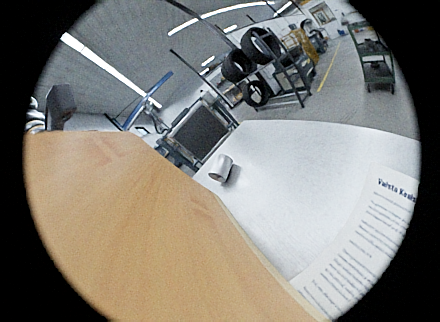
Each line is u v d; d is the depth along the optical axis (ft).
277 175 0.434
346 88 2.735
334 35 6.028
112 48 3.882
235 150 0.851
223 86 15.793
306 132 0.439
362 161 0.173
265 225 0.327
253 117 8.734
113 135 0.220
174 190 0.286
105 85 6.636
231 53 5.187
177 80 25.108
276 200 0.364
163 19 5.064
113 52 4.326
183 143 4.416
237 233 0.306
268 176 0.468
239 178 0.605
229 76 6.609
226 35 5.399
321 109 3.656
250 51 3.688
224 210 0.452
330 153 0.291
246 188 0.518
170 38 8.920
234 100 16.124
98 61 3.381
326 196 0.232
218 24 11.869
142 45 6.651
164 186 0.260
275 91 8.012
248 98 7.498
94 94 5.890
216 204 0.454
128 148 0.252
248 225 0.373
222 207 0.474
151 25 4.878
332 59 4.592
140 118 23.616
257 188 0.470
